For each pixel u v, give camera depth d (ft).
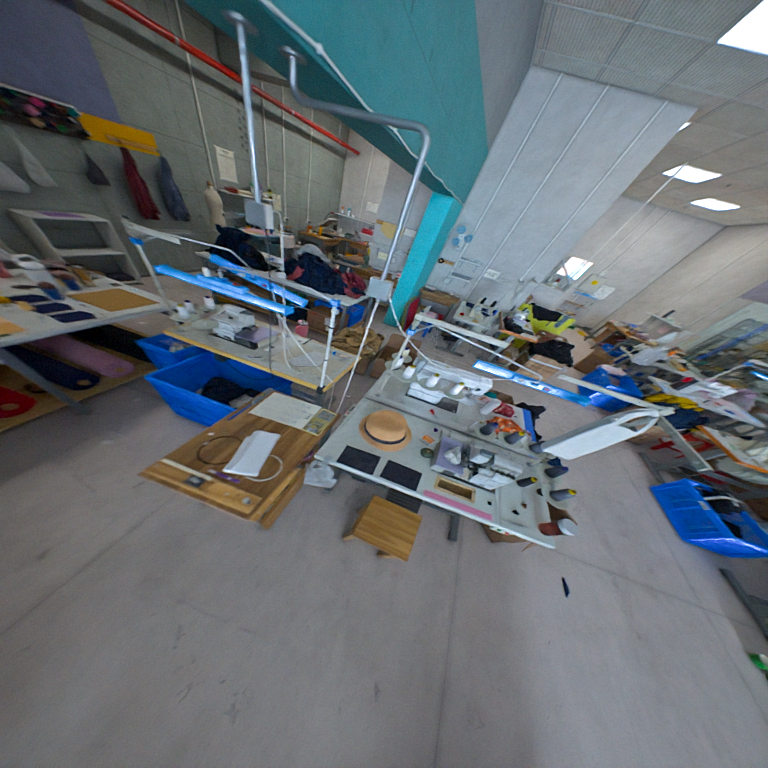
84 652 3.010
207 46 8.848
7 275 4.950
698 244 18.315
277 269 9.602
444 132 4.964
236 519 4.511
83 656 2.986
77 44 6.692
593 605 4.832
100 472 4.577
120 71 7.542
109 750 2.579
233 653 3.282
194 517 4.379
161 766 2.579
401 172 10.947
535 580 4.937
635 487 7.910
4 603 3.152
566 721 3.528
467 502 3.593
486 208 10.818
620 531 6.397
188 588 3.660
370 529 3.775
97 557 3.685
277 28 1.736
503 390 10.900
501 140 9.251
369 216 20.312
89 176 8.004
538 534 3.464
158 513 4.297
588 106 8.119
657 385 10.375
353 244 20.545
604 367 12.389
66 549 3.672
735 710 4.087
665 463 8.549
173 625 3.347
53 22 6.254
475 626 4.128
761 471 6.696
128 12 6.552
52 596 3.291
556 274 32.481
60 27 6.366
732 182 11.276
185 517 4.346
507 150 9.391
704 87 6.761
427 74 3.416
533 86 8.160
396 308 12.720
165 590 3.587
